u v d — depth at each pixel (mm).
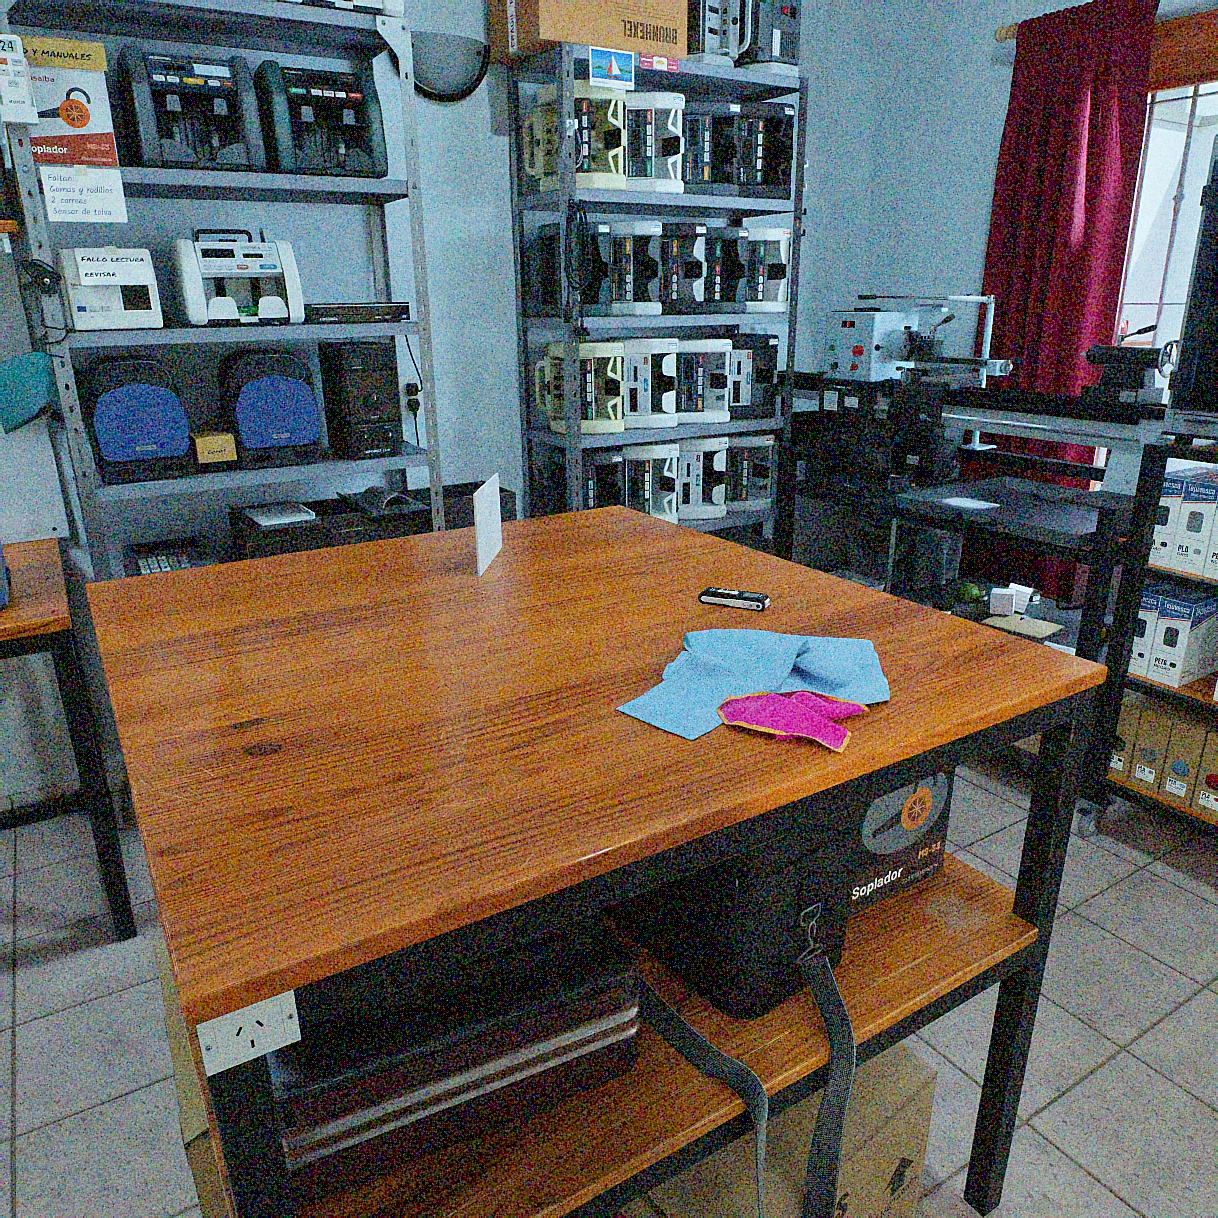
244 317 2211
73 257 2016
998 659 1126
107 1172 1476
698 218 3154
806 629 1237
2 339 2198
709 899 1030
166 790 848
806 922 1060
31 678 2453
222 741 942
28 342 2227
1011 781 2641
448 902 685
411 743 933
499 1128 921
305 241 2515
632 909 1171
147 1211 1411
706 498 3197
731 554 1603
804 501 3791
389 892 697
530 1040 894
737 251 2905
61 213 1939
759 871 983
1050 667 1100
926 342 2759
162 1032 1766
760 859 979
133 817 2516
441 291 2753
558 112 2467
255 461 2334
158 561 2334
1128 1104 1575
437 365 2810
